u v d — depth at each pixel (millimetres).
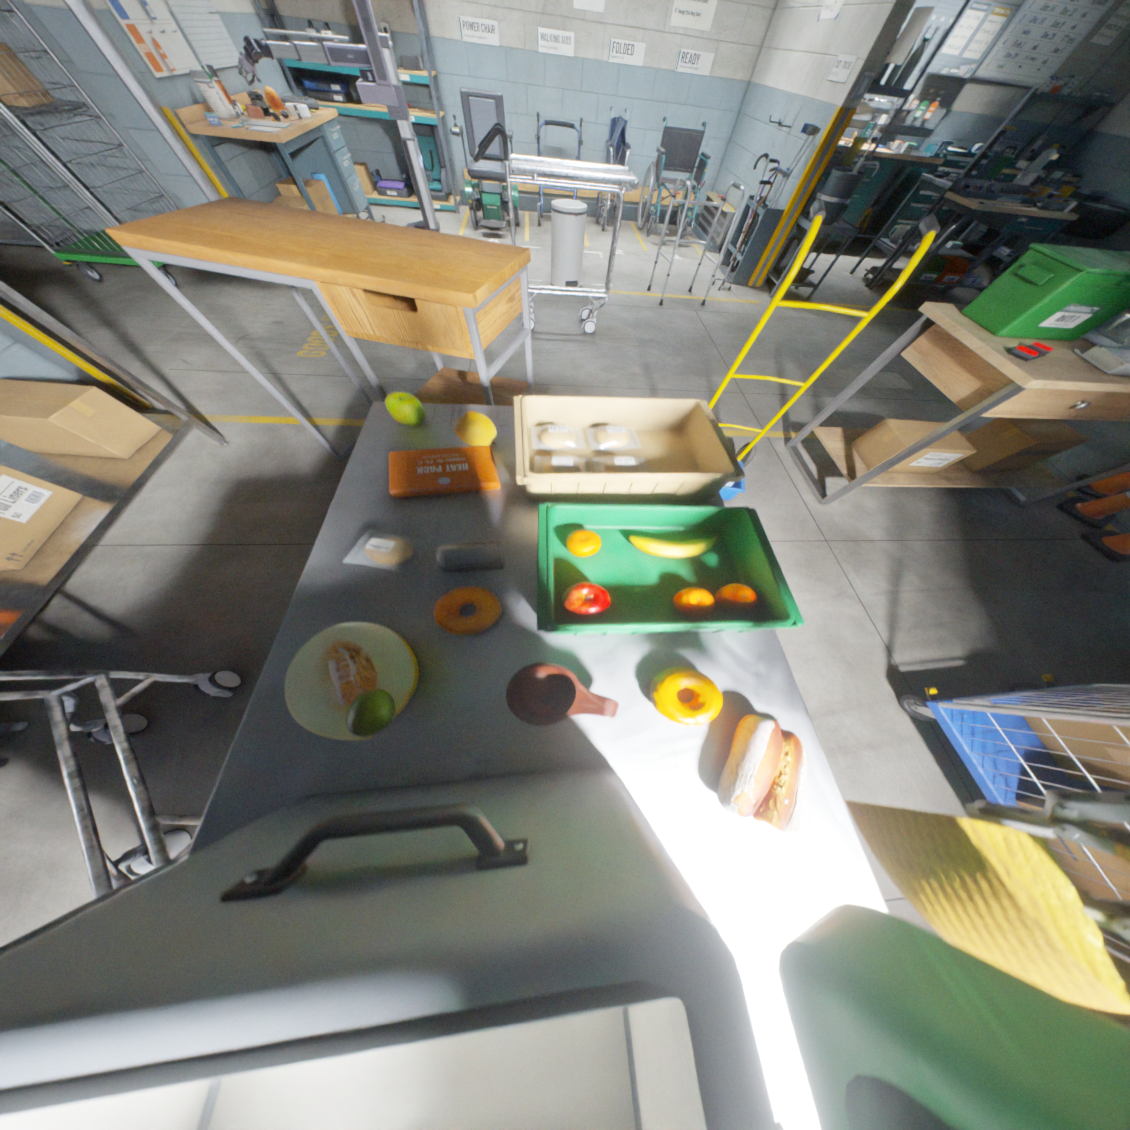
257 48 2078
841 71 2342
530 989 144
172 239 815
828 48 2444
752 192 3347
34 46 1788
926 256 3359
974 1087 96
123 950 159
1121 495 1820
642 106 3456
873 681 1326
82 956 157
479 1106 252
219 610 1268
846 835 387
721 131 3642
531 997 145
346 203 3105
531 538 573
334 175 2929
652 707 444
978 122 3658
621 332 2706
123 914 185
